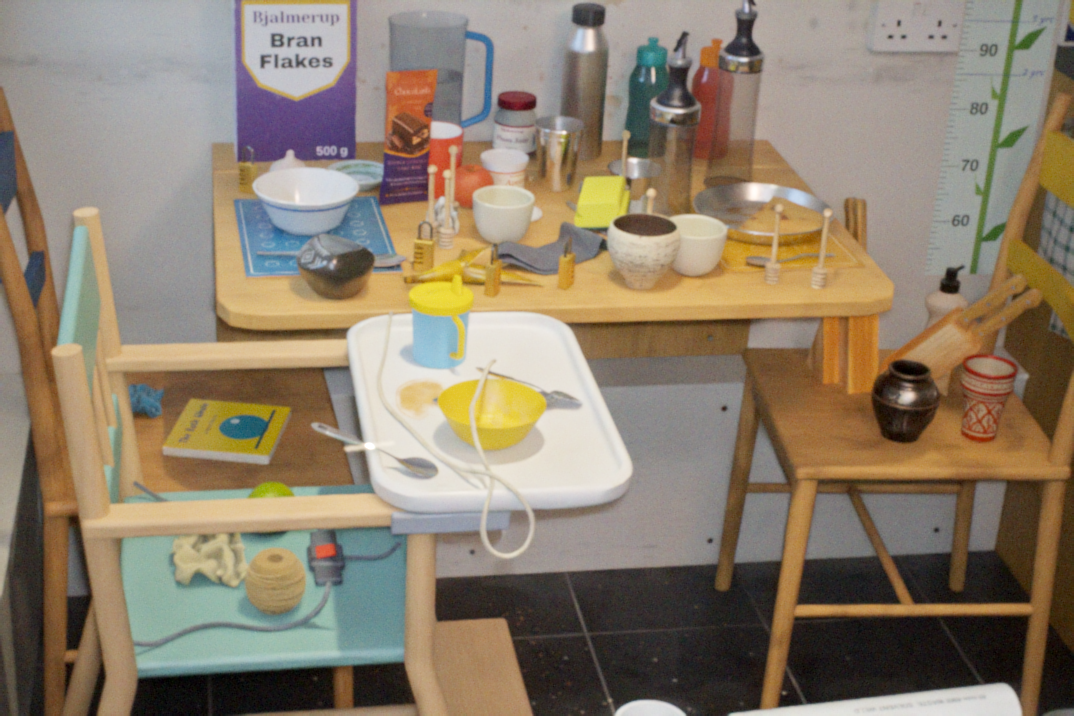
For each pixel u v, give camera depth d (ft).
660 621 9.822
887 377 8.592
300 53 8.712
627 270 7.628
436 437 6.297
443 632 7.608
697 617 9.877
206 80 9.006
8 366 9.478
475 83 9.260
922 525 10.526
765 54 9.472
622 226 7.780
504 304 7.504
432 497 5.833
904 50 9.481
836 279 7.947
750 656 9.566
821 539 10.442
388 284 7.625
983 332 8.688
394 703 9.024
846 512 10.391
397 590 6.557
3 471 8.556
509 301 7.535
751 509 10.265
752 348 9.548
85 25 8.783
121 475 7.024
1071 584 9.745
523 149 9.082
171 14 8.833
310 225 7.953
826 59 9.545
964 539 10.103
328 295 7.415
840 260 8.117
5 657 7.865
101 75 8.902
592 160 9.198
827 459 8.462
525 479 6.060
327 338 9.654
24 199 8.346
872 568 10.440
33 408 7.532
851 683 9.393
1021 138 9.948
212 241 9.378
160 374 8.889
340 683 8.458
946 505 10.495
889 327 10.326
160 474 7.993
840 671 9.486
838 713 3.925
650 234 7.821
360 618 6.381
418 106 8.242
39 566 9.478
